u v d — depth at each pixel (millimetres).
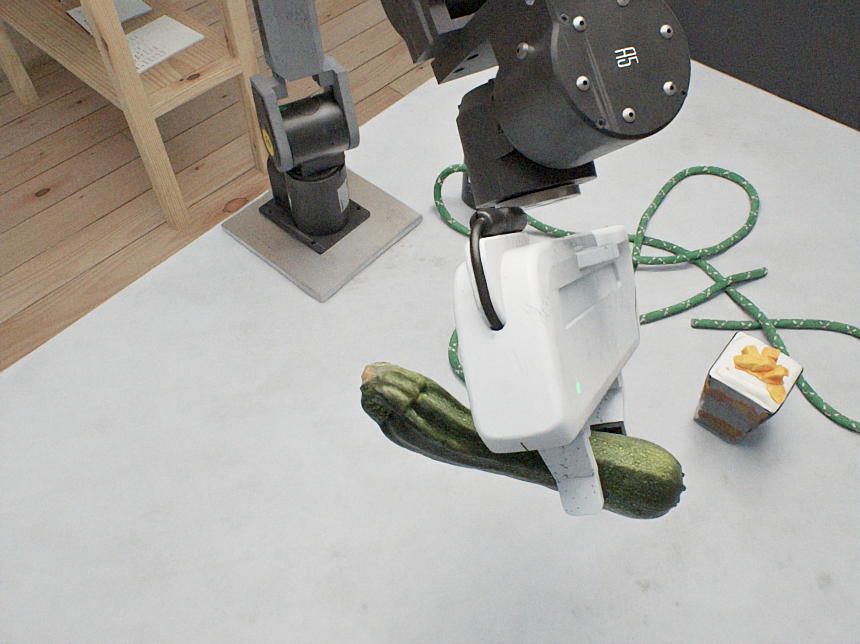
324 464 632
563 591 569
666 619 557
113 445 639
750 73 973
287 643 542
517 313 255
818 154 897
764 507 614
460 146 895
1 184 1949
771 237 808
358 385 681
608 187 854
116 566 575
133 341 708
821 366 703
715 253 781
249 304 738
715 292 744
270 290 750
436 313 735
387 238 783
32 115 2130
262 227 790
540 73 258
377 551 586
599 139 262
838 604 566
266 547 586
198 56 1707
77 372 685
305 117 672
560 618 556
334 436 648
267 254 766
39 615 552
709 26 971
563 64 250
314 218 754
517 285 256
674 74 265
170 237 1840
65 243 1821
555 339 257
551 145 281
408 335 718
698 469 634
